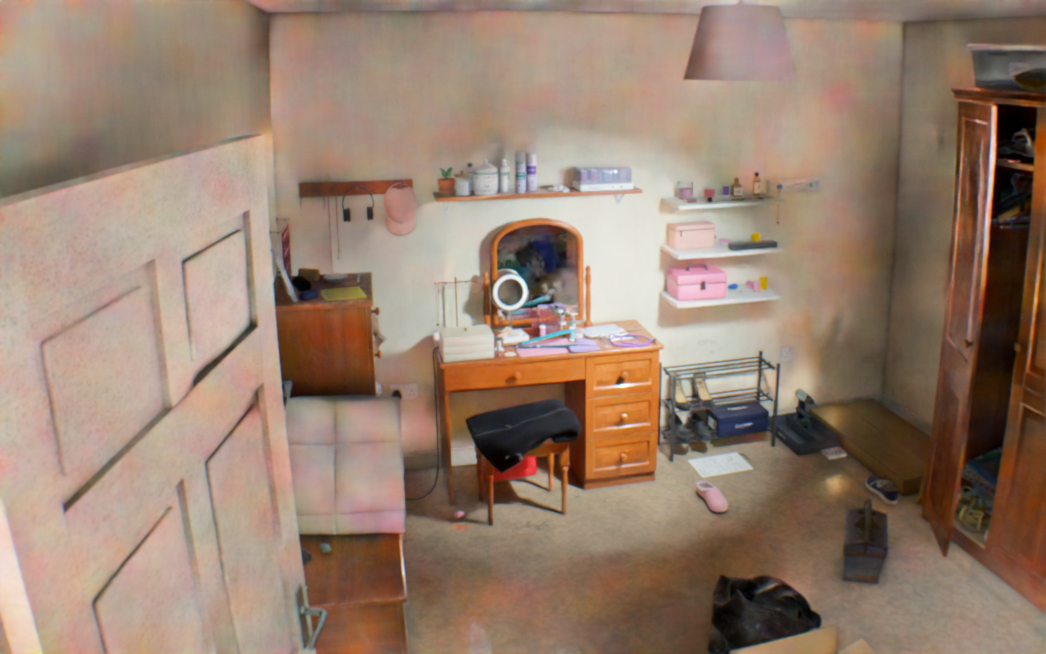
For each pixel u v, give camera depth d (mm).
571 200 4326
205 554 1161
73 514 807
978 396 3627
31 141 1014
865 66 4642
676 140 4420
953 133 4282
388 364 4210
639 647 2865
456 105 4115
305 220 4012
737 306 4647
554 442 3732
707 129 4455
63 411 818
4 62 924
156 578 1000
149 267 1063
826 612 3015
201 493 1169
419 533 3667
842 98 4632
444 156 4136
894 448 4241
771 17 2036
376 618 2457
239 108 2908
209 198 1258
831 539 3549
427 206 4149
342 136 4001
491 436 3707
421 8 3846
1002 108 3434
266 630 1408
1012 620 2820
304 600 1645
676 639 2906
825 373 4861
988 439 3687
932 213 4488
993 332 3594
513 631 2967
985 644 2703
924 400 4567
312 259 4045
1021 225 3292
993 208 3354
